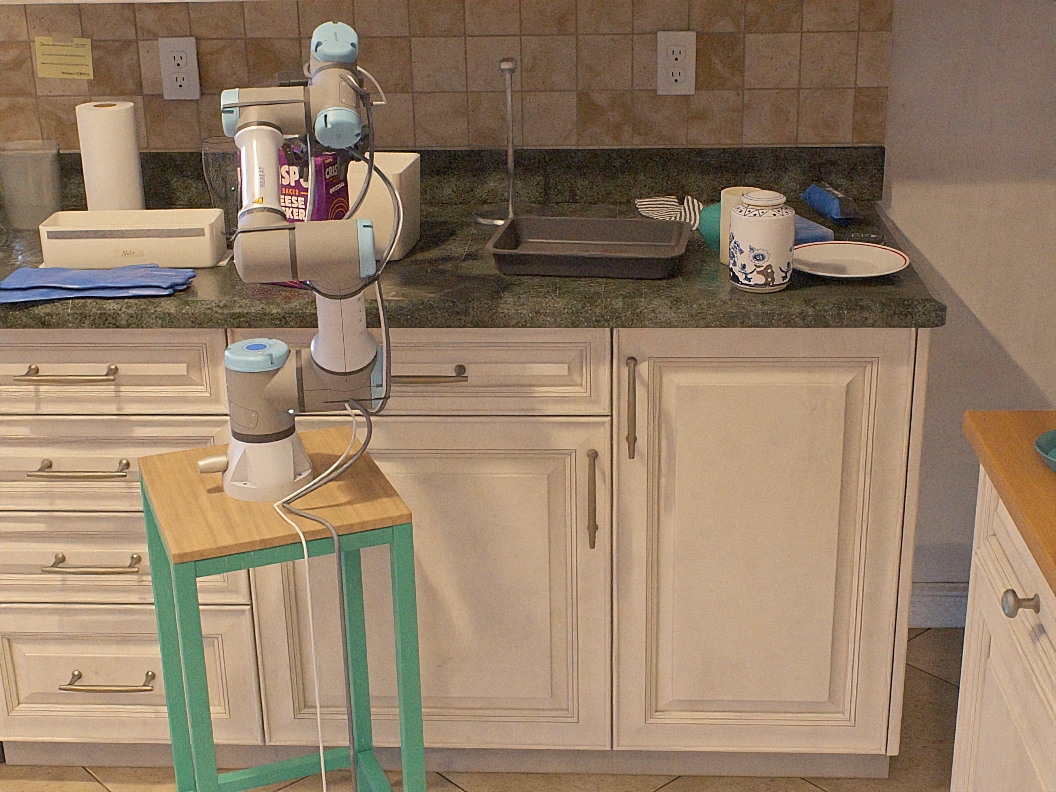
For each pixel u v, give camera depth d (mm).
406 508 2103
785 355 2348
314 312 2333
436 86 2848
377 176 2487
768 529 2455
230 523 2069
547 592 2517
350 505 2116
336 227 1944
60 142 2924
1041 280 2928
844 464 2413
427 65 2835
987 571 1968
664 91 2812
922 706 2912
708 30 2785
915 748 2783
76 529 2522
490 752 2721
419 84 2848
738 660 2543
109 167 2681
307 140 2220
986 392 3013
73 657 2610
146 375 2423
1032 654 1768
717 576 2490
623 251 2558
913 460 2399
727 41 2790
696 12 2775
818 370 2365
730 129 2847
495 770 2734
